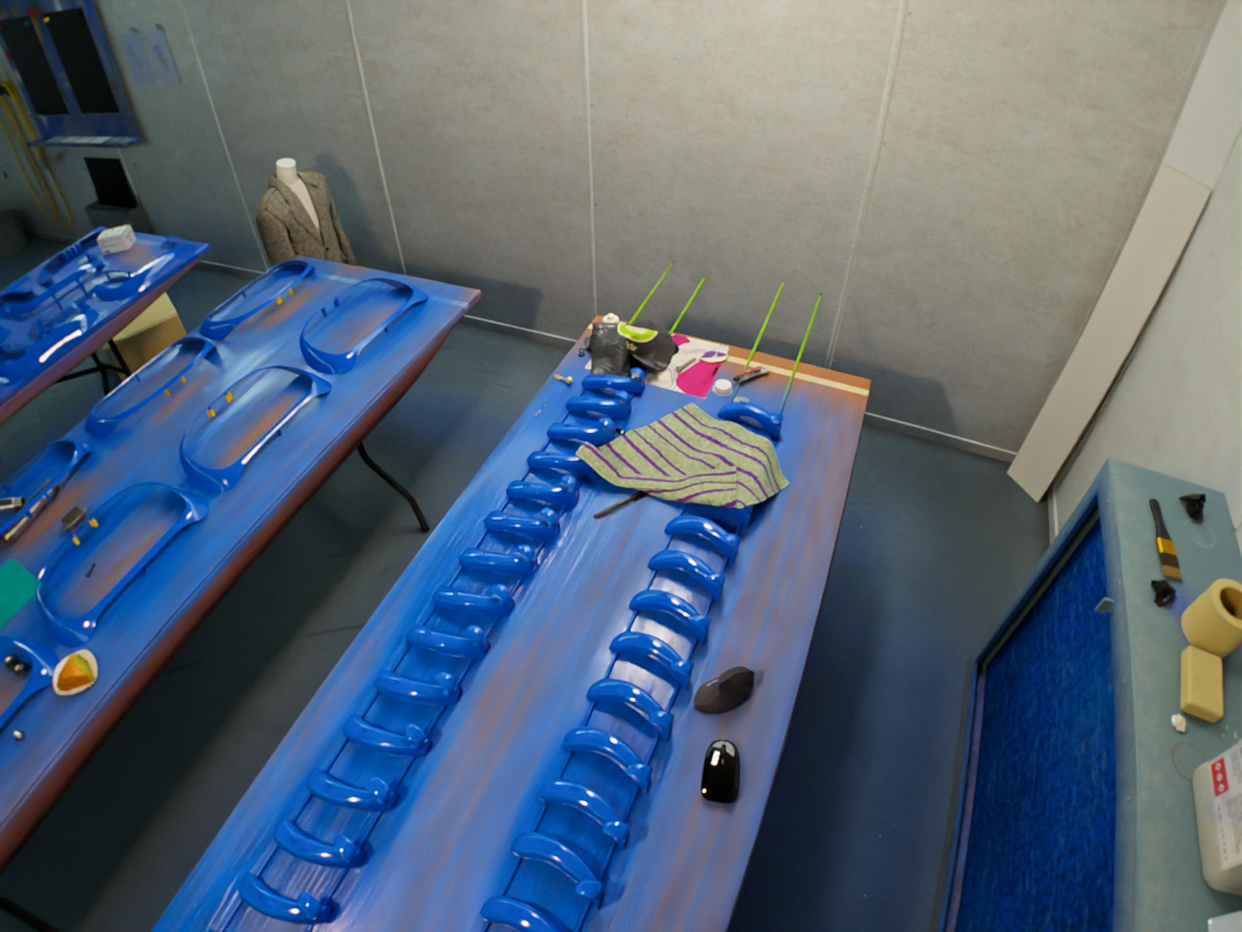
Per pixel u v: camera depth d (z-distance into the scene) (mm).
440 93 2505
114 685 1183
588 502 1498
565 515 1473
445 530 1448
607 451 1599
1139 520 1236
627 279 2785
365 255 3272
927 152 1986
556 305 3027
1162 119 1604
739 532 1434
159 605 1309
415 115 2615
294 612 2178
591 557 1395
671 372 1812
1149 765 894
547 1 2110
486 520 1439
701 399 1734
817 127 2076
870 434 2736
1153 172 1709
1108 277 1980
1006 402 2455
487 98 2450
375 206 3030
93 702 1149
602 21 2096
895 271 2302
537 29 2193
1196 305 1580
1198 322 1555
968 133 1893
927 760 1801
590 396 1748
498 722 1149
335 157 2915
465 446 2717
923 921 1502
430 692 1143
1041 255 2041
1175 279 1737
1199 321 1550
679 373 1808
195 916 902
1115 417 2016
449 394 2945
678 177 2391
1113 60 1568
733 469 1486
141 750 1820
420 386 2988
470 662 1223
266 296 2143
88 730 1132
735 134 2201
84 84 3118
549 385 1781
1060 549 1526
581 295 2934
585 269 2832
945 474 2573
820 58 1924
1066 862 1082
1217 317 1454
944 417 2617
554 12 2130
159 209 3657
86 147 3528
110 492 1535
